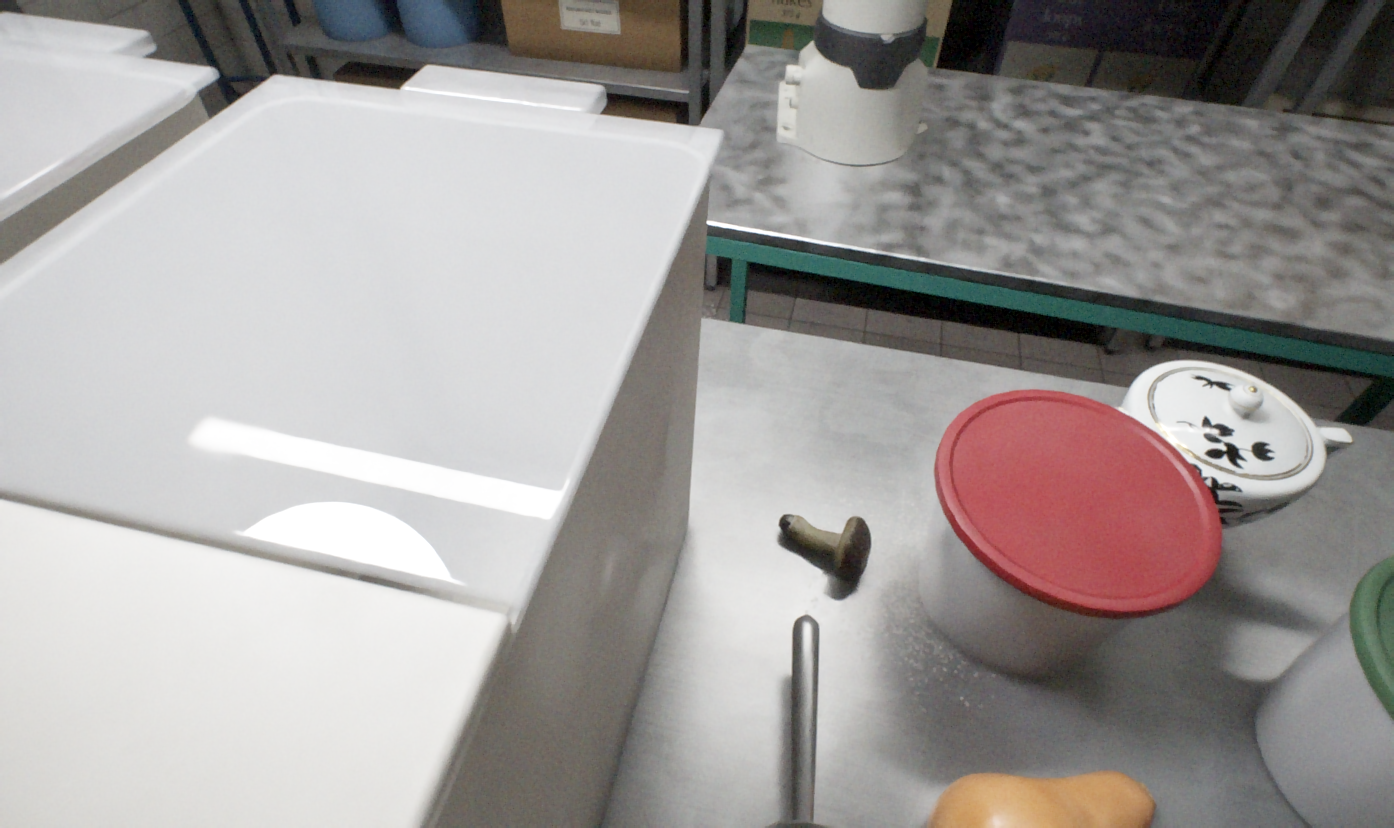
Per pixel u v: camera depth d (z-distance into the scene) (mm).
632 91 1675
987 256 737
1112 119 938
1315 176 849
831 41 783
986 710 397
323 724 143
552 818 240
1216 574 455
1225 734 390
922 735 388
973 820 309
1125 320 720
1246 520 422
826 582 448
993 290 737
